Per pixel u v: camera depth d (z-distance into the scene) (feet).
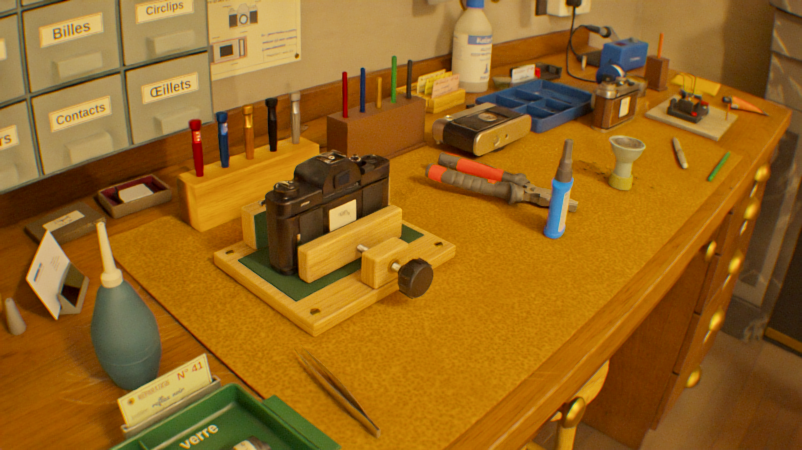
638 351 4.218
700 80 4.474
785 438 4.372
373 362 1.659
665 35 6.100
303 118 3.260
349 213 2.003
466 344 1.730
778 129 3.641
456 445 1.420
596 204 2.507
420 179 2.667
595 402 4.644
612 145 2.576
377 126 2.723
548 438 4.663
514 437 1.492
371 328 1.786
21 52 1.706
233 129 2.962
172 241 2.175
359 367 1.640
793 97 4.567
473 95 3.779
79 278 1.902
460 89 3.611
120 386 1.524
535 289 1.970
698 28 5.787
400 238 2.129
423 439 1.420
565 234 2.283
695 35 5.842
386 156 2.825
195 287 1.934
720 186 2.750
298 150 2.445
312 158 1.937
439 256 2.059
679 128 3.455
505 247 2.194
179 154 2.788
